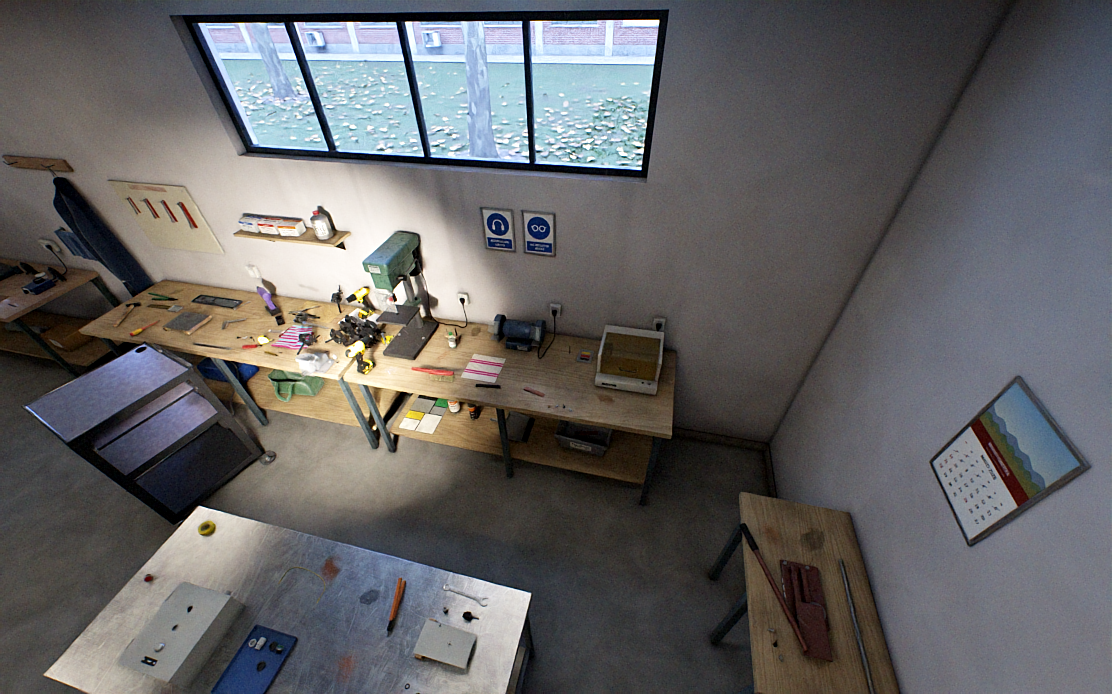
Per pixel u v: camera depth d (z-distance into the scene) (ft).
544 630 8.187
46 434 12.031
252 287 11.677
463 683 5.324
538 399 8.588
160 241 11.247
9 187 11.355
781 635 5.484
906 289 6.143
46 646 8.179
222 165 9.216
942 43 5.337
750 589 5.895
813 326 8.367
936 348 5.341
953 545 4.608
